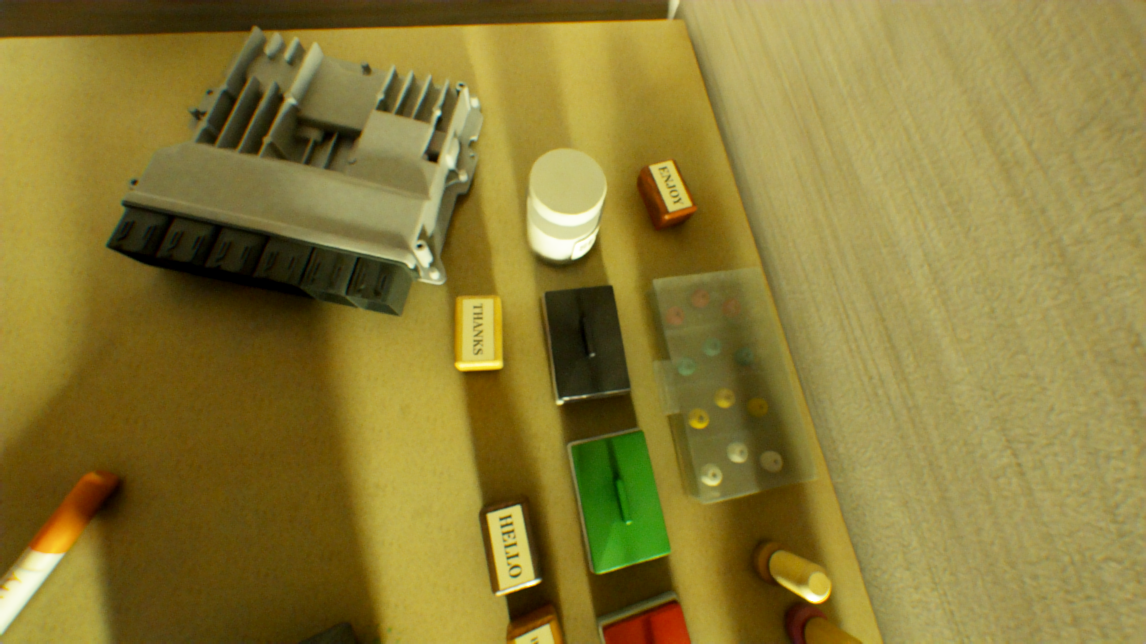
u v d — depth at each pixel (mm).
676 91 443
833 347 355
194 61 373
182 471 292
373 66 398
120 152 343
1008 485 242
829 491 355
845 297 334
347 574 291
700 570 325
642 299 376
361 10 443
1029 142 208
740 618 320
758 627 320
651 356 363
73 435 289
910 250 276
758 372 374
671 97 440
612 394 339
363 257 308
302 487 300
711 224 407
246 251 297
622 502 299
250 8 419
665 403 355
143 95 358
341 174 337
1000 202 224
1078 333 202
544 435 334
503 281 362
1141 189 175
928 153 255
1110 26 176
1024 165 212
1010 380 233
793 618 315
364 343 332
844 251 328
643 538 306
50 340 301
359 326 335
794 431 365
